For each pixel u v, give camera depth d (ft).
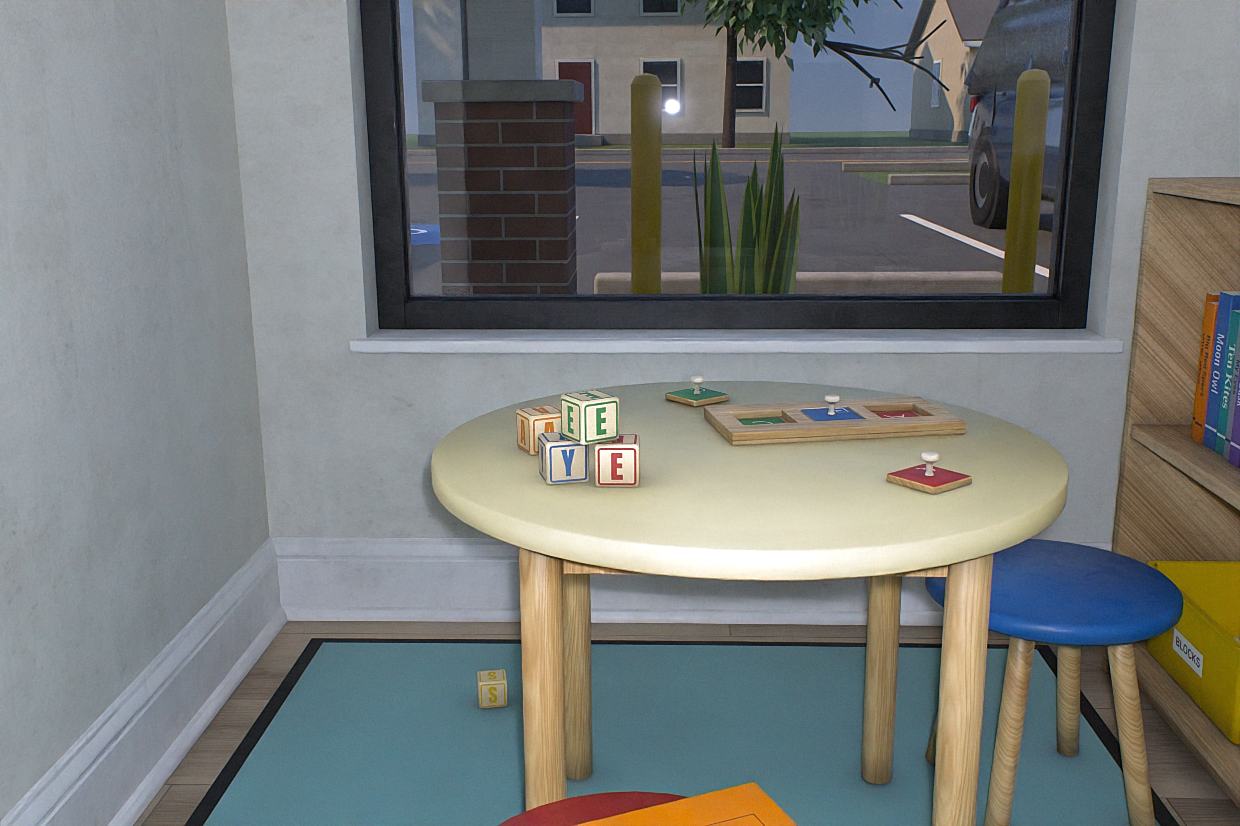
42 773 4.242
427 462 6.491
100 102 4.655
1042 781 4.969
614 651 6.181
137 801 4.814
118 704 4.769
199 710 5.510
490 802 4.833
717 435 4.155
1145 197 6.036
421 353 6.349
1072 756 5.155
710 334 6.382
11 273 4.027
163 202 5.228
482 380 6.373
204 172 5.689
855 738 5.310
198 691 5.503
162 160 5.219
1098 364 6.242
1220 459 5.071
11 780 4.044
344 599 6.643
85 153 4.535
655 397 4.723
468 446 4.036
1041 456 3.877
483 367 6.356
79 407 4.486
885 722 4.858
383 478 6.521
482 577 6.585
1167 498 5.729
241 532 6.186
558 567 3.479
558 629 3.520
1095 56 6.142
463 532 6.579
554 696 3.556
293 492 6.557
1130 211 6.055
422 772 5.057
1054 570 4.731
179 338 5.397
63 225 4.369
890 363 6.277
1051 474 3.683
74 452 4.450
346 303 6.299
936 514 3.321
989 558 3.413
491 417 4.424
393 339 6.292
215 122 5.828
